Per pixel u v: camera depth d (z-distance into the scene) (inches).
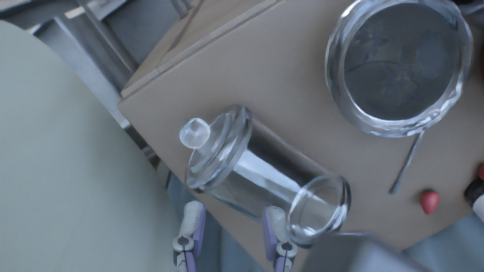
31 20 22.00
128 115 12.46
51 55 16.74
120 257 14.22
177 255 7.07
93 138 16.91
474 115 13.00
